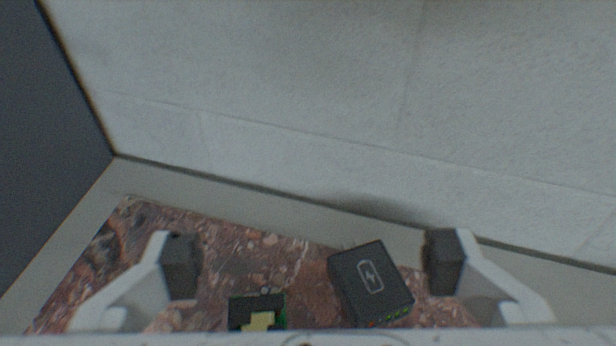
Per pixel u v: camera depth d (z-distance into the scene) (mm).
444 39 307
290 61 358
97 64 426
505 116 340
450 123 360
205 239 446
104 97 461
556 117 328
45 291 408
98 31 394
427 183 421
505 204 412
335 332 103
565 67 297
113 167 513
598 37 277
